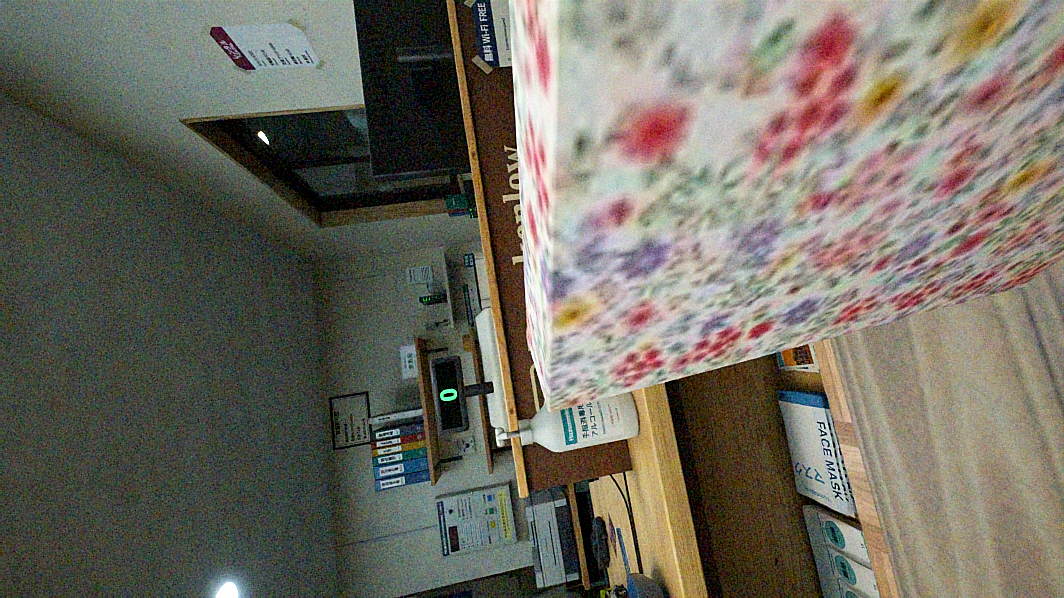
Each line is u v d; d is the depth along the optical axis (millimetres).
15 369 1033
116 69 1087
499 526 2590
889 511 330
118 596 1202
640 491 657
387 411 2715
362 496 2614
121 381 1311
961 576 282
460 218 2495
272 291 2277
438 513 2566
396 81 934
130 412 1326
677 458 563
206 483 1598
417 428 2479
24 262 1089
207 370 1694
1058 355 215
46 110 1179
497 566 2627
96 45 1011
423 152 912
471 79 770
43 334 1108
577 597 4212
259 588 1810
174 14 968
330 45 1125
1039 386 225
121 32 989
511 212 734
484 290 808
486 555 2631
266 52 1110
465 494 2601
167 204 1613
